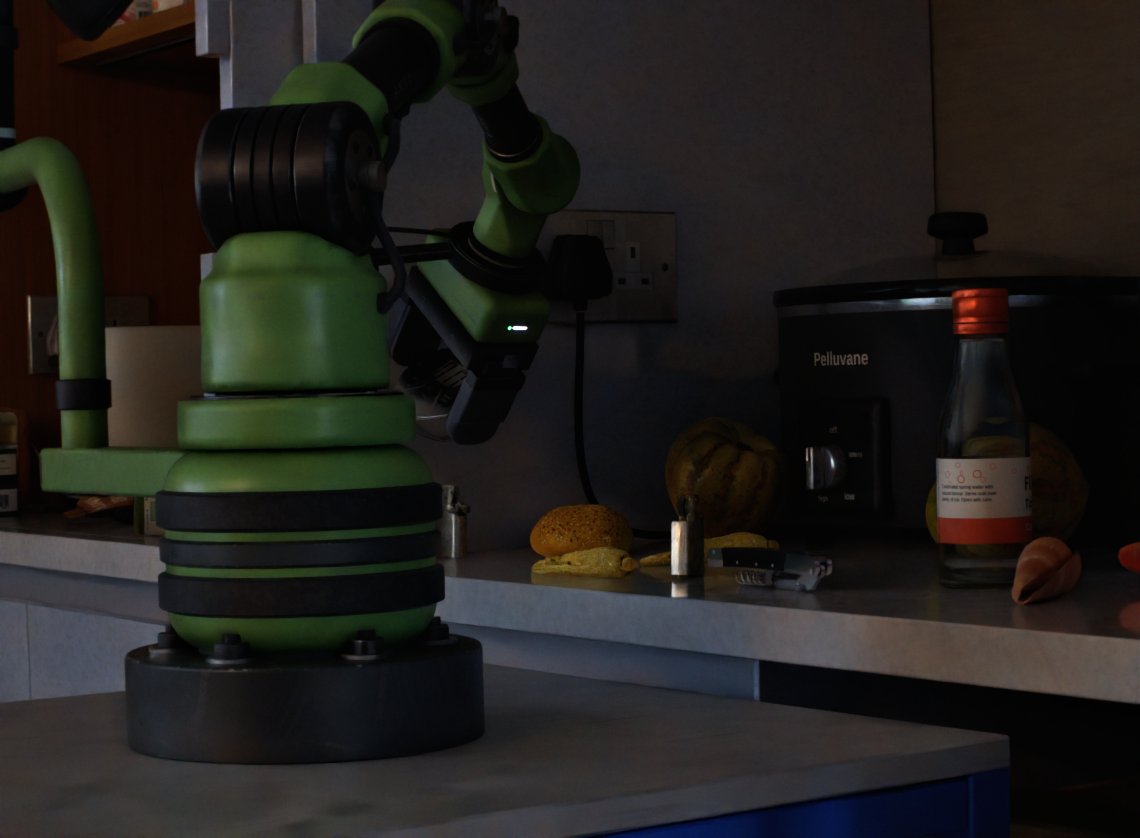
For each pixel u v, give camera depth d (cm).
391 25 136.0
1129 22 190.4
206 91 280.0
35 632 219.9
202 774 111.8
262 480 116.0
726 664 146.8
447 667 118.1
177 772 112.5
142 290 276.1
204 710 115.0
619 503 190.5
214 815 100.9
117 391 244.7
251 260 118.6
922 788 114.5
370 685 115.1
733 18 195.9
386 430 118.9
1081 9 194.5
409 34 135.6
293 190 118.2
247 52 173.8
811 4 200.6
